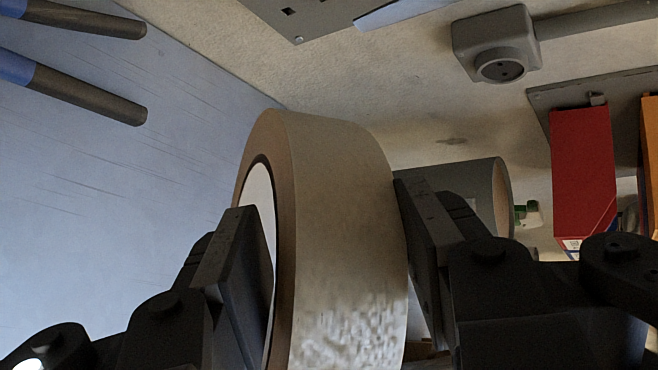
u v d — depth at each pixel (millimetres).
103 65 391
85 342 61
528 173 815
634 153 660
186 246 452
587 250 59
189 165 467
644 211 576
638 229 1140
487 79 425
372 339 91
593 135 500
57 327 65
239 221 95
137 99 420
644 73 444
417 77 522
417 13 313
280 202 105
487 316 51
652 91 477
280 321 93
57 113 351
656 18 366
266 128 132
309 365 86
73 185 358
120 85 405
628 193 888
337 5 378
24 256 316
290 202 97
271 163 119
